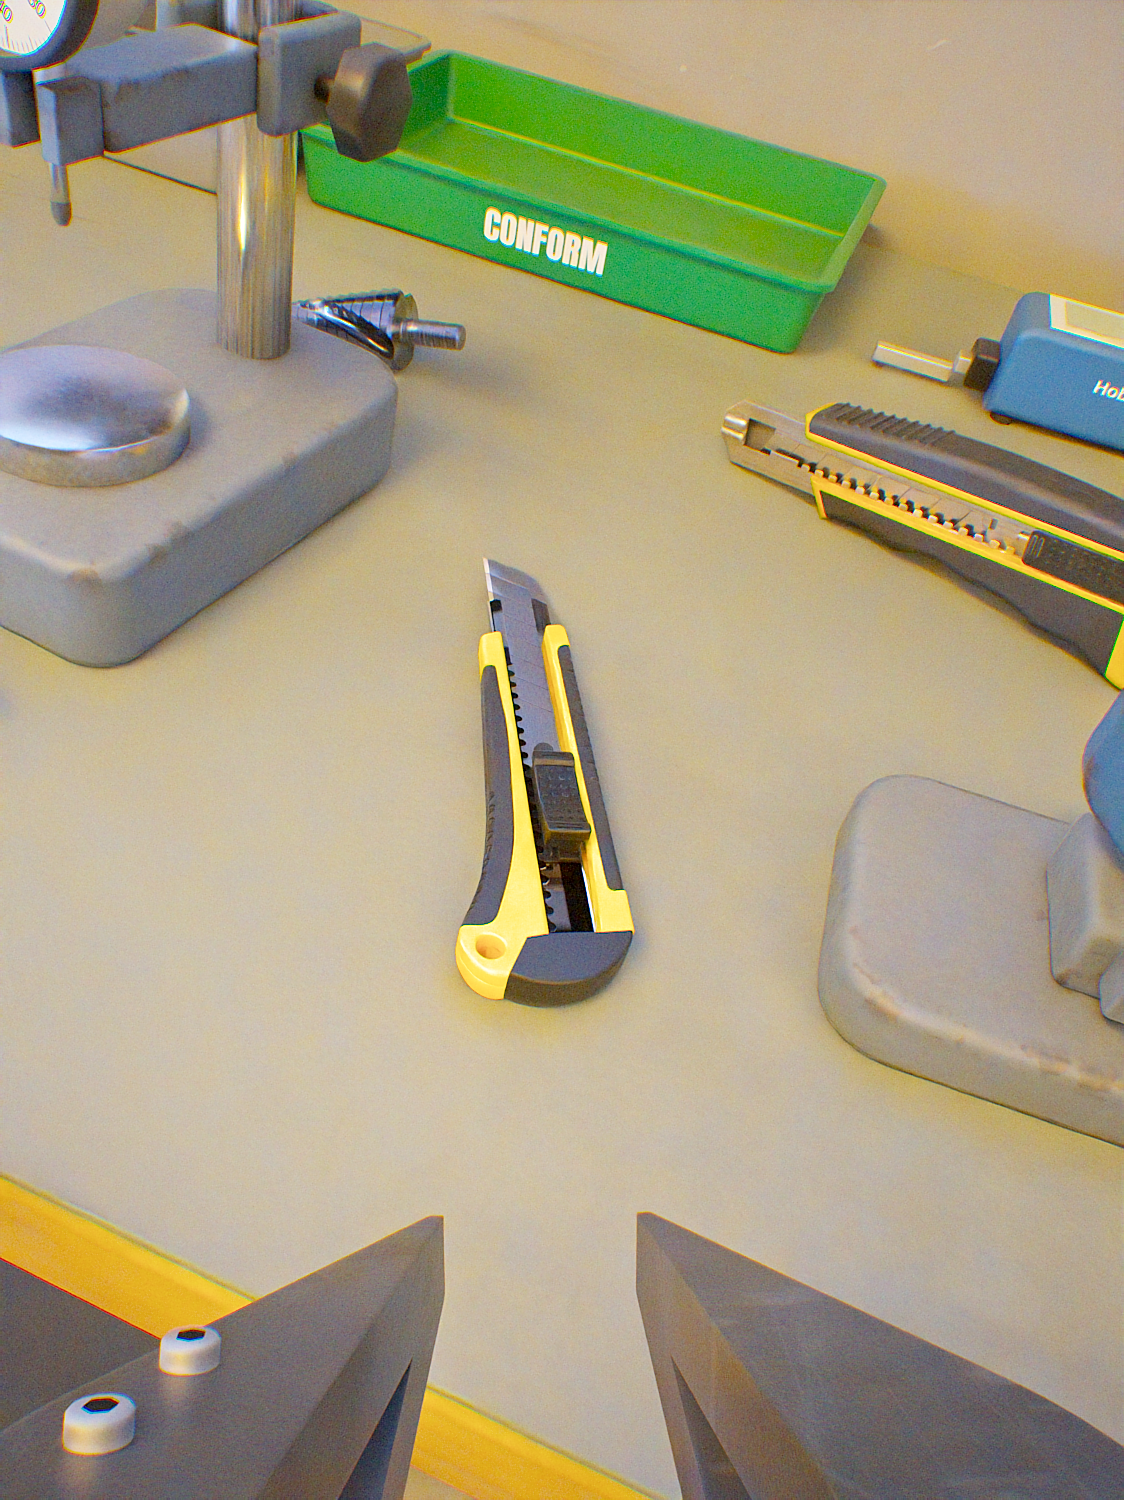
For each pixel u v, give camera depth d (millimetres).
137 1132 248
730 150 707
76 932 280
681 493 474
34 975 270
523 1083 271
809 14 689
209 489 356
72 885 289
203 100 333
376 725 348
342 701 353
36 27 280
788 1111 278
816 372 580
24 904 283
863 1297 249
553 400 512
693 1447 109
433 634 383
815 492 471
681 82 734
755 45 708
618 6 722
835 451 463
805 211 711
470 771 341
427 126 725
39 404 351
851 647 418
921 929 296
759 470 489
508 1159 257
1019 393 559
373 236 607
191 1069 260
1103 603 415
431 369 514
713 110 737
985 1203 269
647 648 397
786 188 708
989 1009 281
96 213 569
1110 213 694
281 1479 76
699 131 707
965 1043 277
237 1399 84
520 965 278
